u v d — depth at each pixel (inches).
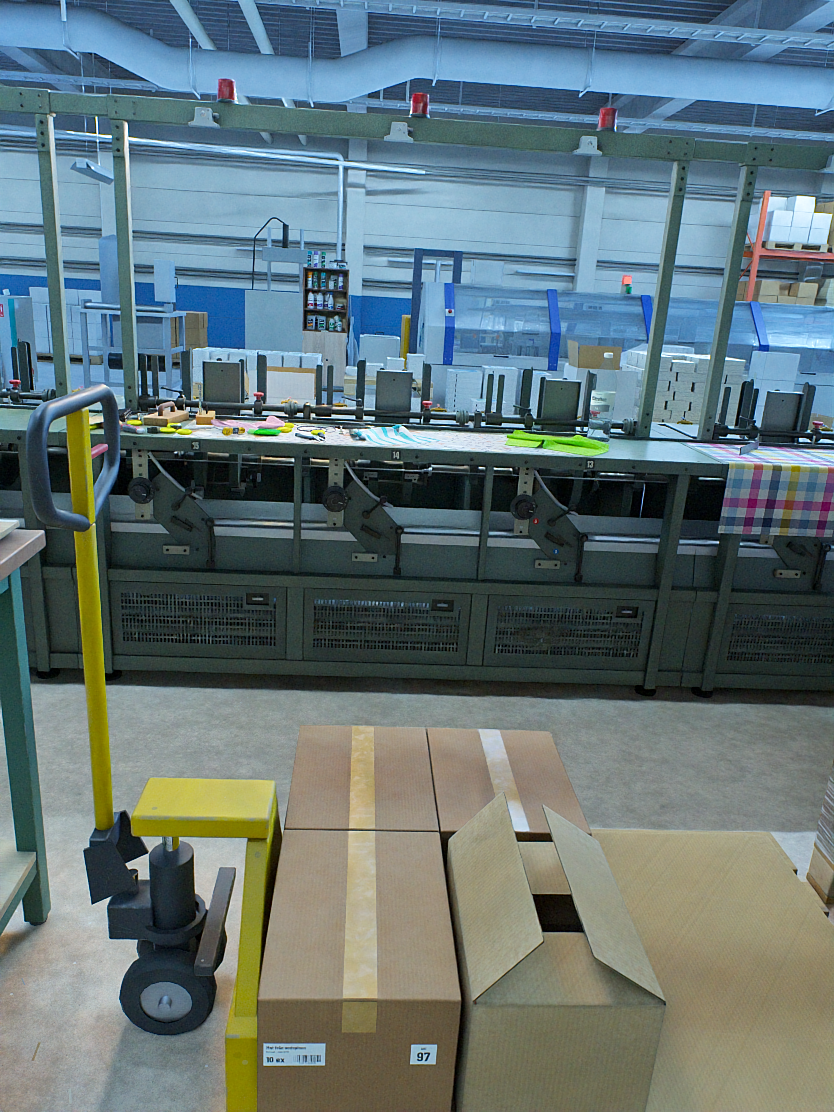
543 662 120.76
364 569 116.70
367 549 116.30
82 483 52.02
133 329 118.76
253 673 118.77
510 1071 49.07
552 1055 48.84
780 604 119.59
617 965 47.79
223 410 126.58
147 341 382.54
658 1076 55.47
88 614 54.73
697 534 135.32
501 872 53.61
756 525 114.12
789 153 115.66
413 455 108.89
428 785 67.86
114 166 112.02
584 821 64.37
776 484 112.46
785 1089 55.12
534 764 71.87
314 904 54.00
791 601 119.52
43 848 71.64
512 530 130.57
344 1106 49.38
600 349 197.76
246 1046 54.00
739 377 200.94
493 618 118.20
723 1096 54.35
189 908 62.17
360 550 116.41
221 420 121.80
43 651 115.66
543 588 116.94
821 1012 61.38
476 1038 48.16
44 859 71.98
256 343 516.52
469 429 125.44
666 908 71.09
